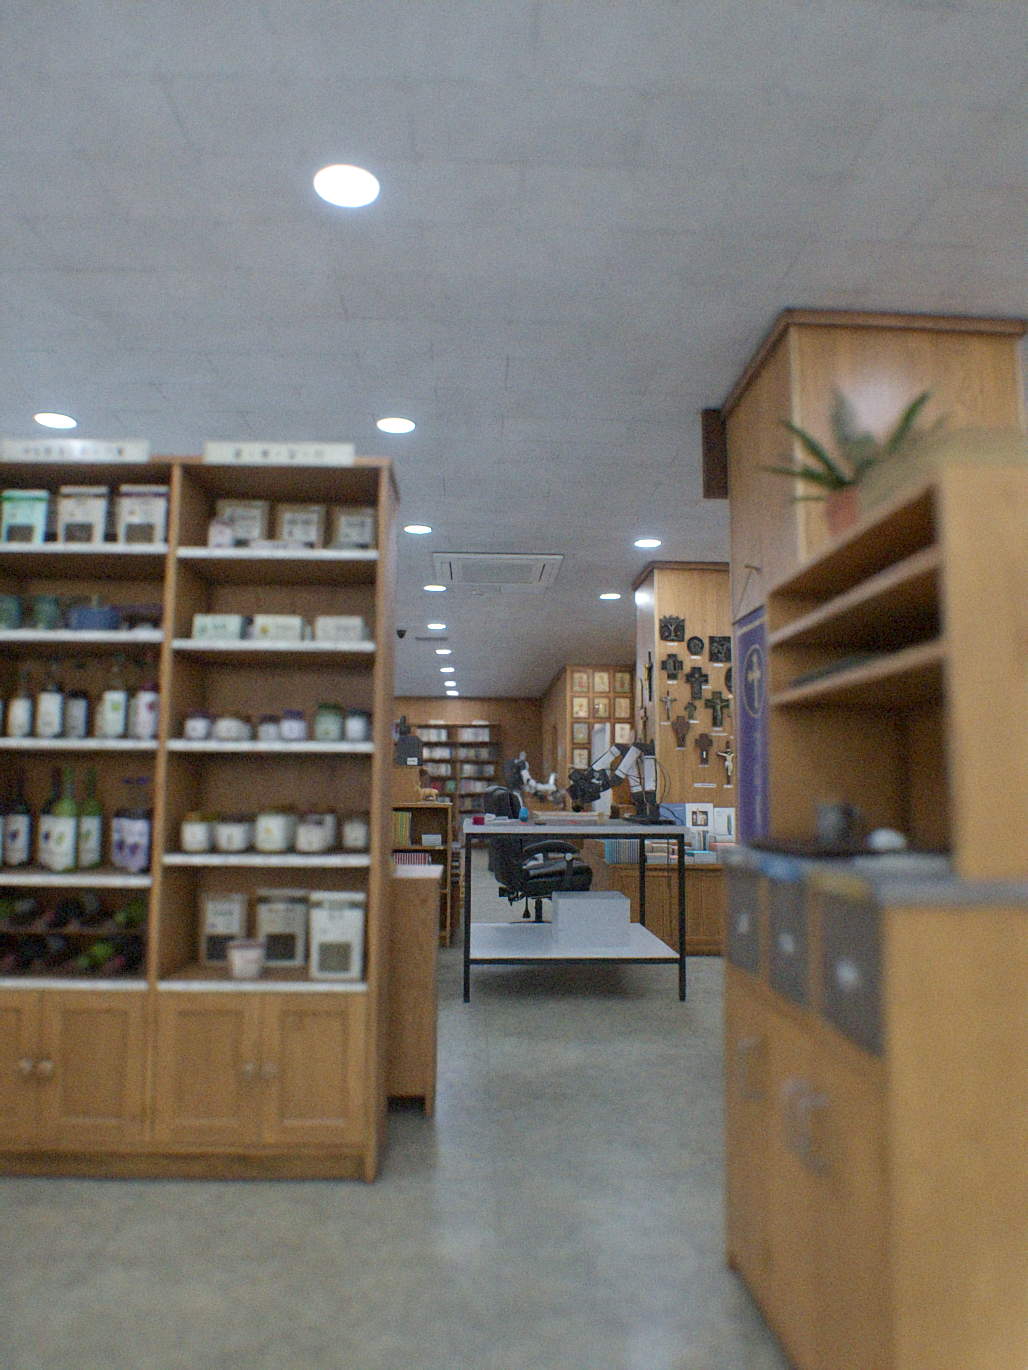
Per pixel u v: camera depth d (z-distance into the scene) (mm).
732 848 2056
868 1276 1301
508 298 3280
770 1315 1719
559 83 2253
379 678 2615
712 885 6101
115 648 2759
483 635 10507
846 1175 1392
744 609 3917
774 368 3538
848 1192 1382
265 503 2949
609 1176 2526
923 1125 1246
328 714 2801
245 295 3259
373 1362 1671
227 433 4549
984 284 3131
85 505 2719
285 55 2162
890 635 2033
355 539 2923
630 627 9926
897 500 1505
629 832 4750
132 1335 1735
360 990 2517
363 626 2734
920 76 2201
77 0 1988
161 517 2729
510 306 3335
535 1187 2453
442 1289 1932
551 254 3003
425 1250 2102
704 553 6811
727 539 6425
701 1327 1791
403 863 6313
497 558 6877
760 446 3711
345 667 2968
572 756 12737
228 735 2625
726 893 2104
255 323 3460
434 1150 2705
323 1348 1712
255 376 3913
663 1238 2165
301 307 3344
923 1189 1236
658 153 2507
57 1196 2336
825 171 2567
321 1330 1771
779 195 2680
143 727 2630
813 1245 1517
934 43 2097
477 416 4335
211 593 2976
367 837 2794
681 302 3295
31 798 2878
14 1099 2452
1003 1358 1215
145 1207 2290
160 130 2414
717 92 2275
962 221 2780
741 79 2229
